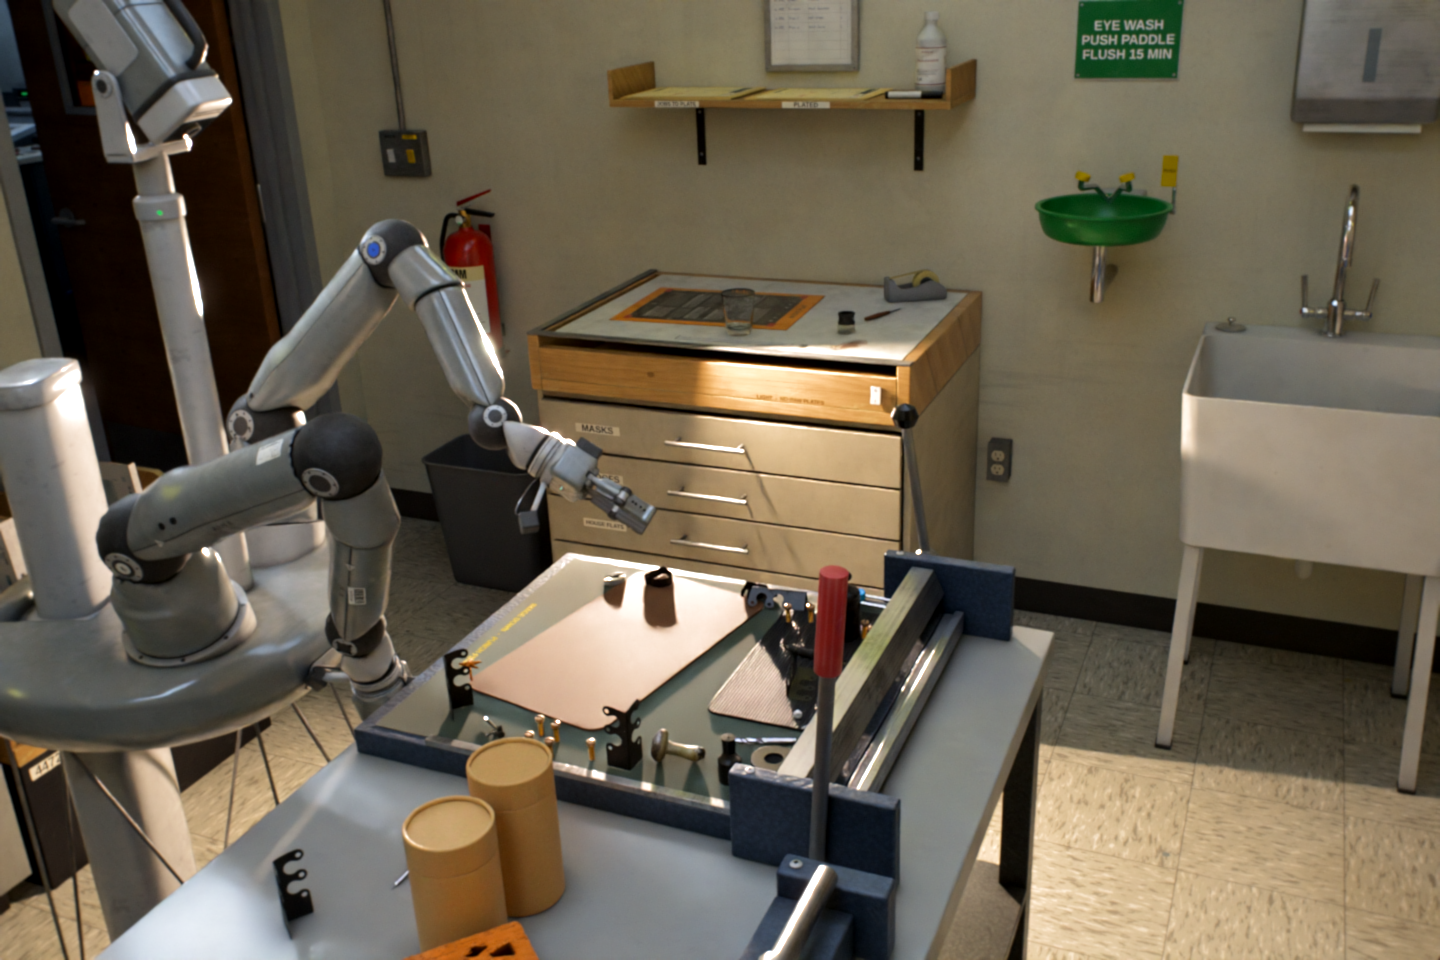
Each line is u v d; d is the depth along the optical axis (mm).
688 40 3472
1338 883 2585
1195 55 3006
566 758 1445
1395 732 3055
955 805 1392
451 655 1525
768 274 3621
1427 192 2919
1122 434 3388
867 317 3160
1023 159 3240
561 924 1246
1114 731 3105
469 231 3826
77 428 1756
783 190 3516
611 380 3132
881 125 3349
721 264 3667
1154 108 3080
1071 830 2770
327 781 1480
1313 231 3039
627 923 1244
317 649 1723
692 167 3597
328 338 1846
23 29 4169
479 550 3883
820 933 1149
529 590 1831
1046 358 3395
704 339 3075
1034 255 3313
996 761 1463
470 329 1774
